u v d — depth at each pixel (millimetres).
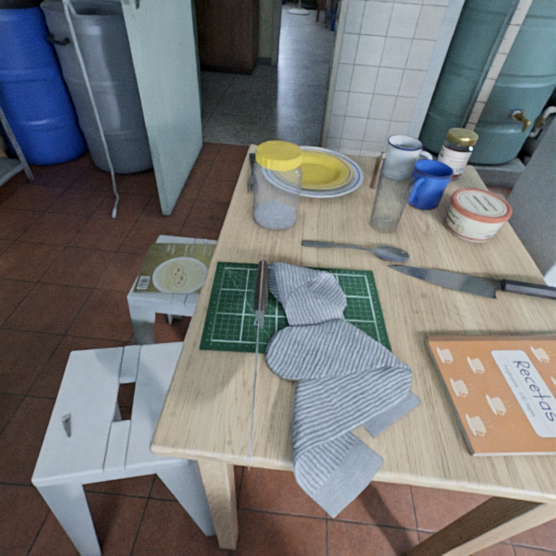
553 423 446
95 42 1777
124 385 1251
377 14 1992
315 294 561
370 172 902
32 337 1367
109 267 1661
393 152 842
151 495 1019
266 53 4136
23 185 2101
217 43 3672
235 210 748
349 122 2398
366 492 1057
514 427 439
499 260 683
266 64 4209
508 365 503
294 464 388
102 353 820
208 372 477
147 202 2054
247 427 428
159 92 1662
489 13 1916
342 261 653
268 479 1066
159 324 1448
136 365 804
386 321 559
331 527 990
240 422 432
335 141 2493
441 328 555
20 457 1071
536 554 983
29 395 1206
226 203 2094
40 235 1793
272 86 3662
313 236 701
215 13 3503
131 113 2048
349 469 399
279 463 404
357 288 601
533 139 2538
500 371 495
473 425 437
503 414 450
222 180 2276
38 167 2256
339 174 850
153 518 981
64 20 1725
